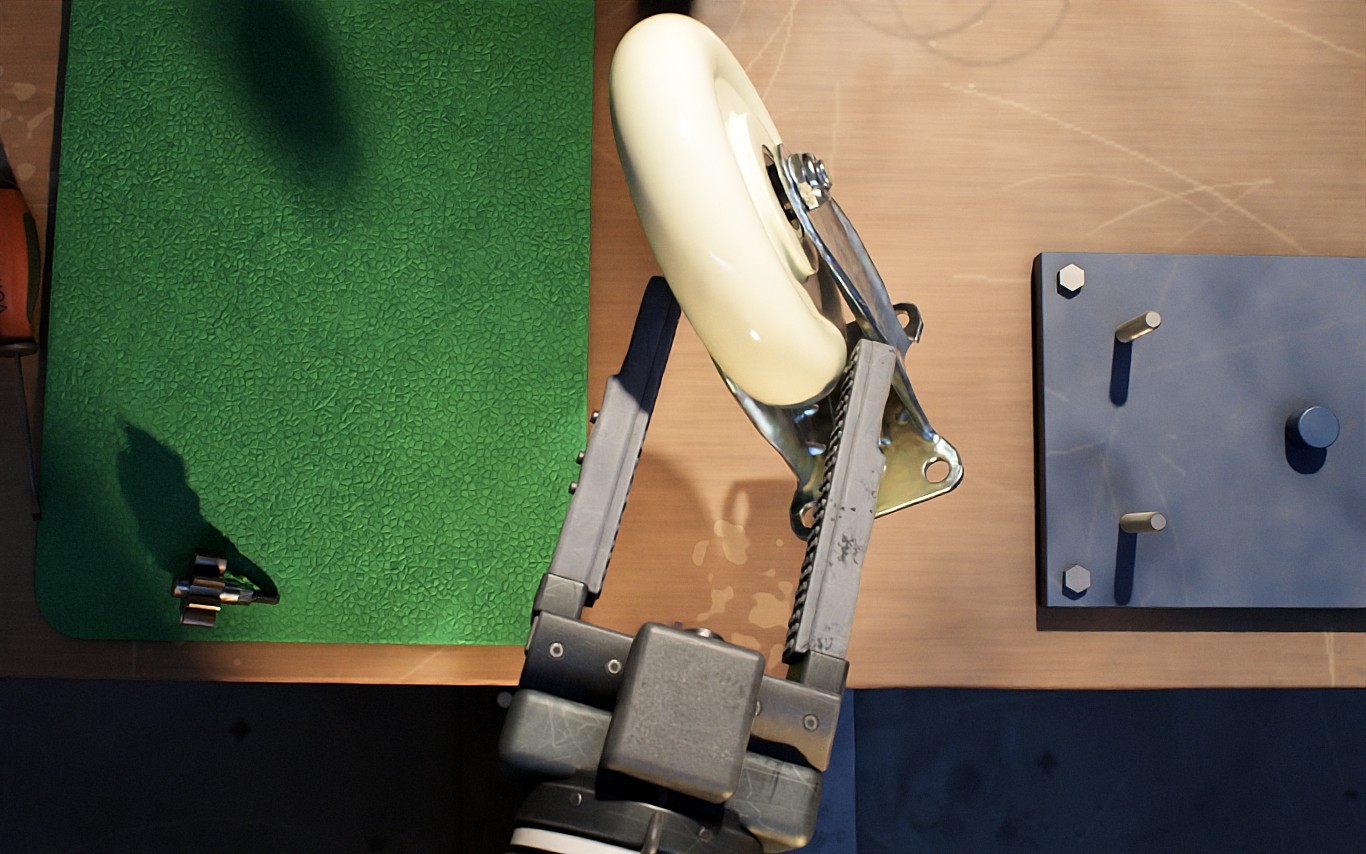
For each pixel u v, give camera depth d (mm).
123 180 546
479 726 1401
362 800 1406
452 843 1402
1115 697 1417
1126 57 555
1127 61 555
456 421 536
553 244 543
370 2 553
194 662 531
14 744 1411
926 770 1409
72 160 547
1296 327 532
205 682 1418
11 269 522
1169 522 524
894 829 1403
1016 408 541
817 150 551
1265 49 555
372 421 536
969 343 543
